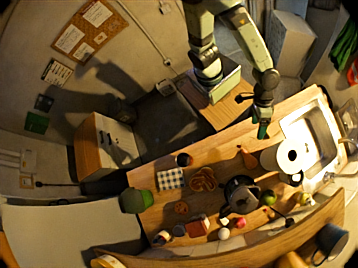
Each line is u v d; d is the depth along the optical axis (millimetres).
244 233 538
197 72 609
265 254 178
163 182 782
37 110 1258
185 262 248
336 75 475
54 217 349
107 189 2170
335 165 363
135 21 948
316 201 352
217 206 649
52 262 182
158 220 759
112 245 540
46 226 283
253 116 470
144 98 2167
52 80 1049
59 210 394
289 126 697
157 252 634
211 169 690
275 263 152
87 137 1448
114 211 707
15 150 1150
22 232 145
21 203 587
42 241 215
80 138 1529
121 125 1967
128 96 1988
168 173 781
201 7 234
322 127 501
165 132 1917
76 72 1183
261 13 993
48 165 1846
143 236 790
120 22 886
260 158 599
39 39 534
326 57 503
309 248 118
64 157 2316
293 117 563
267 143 612
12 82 607
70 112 1710
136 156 1947
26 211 225
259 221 532
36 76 852
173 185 754
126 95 1949
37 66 765
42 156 1769
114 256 333
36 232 216
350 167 248
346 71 296
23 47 439
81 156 1442
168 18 1021
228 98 832
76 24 674
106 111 2102
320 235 107
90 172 1303
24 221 188
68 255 284
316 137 583
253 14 1065
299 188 475
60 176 2034
